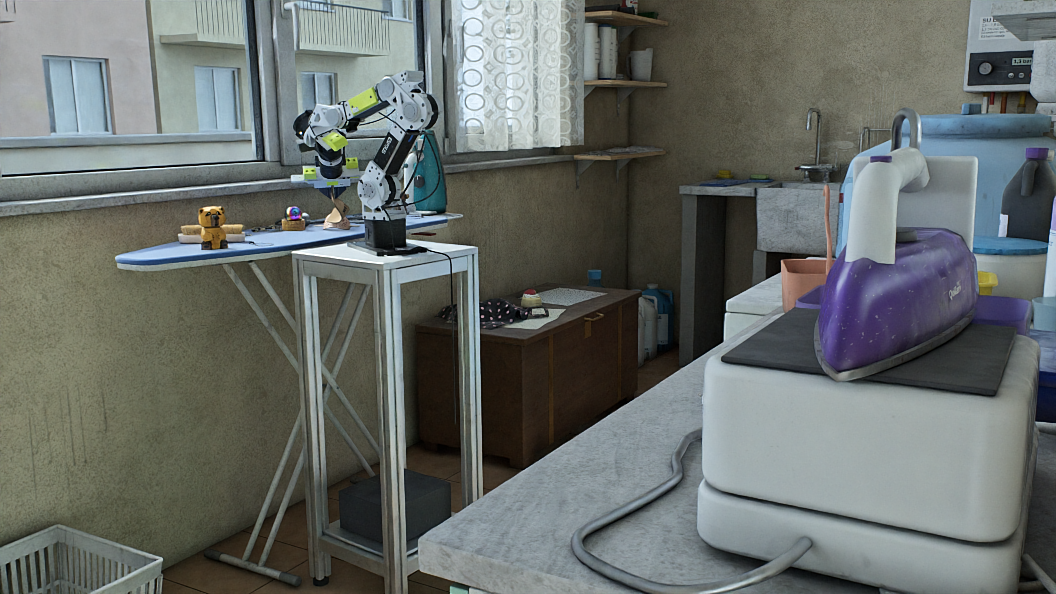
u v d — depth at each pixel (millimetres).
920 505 624
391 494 2178
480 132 3748
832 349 624
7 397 2108
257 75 2738
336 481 3089
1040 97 3212
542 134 3875
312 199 2876
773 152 4472
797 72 4355
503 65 3495
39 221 2135
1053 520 770
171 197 2391
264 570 2463
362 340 3138
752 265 4617
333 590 2394
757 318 1695
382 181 2228
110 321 2312
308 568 2511
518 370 3096
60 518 2246
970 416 599
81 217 2222
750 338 736
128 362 2366
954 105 4052
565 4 3967
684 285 4364
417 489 2389
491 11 3550
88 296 2255
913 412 616
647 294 4733
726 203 4630
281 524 2781
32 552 2155
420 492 2370
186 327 2510
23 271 2113
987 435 597
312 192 2874
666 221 4806
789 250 4081
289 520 2807
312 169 2378
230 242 2331
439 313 3407
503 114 3687
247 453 2738
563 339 3316
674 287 4845
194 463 2575
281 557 2575
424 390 3313
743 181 4357
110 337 2316
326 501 2390
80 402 2262
